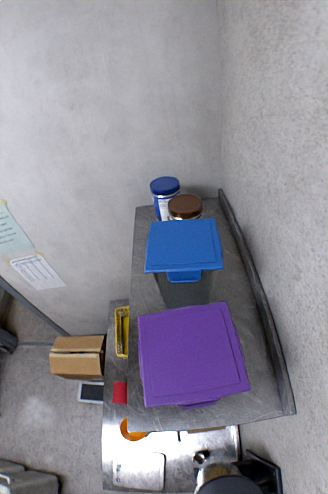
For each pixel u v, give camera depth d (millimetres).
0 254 901
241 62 277
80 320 1519
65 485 1292
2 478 914
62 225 805
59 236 852
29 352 2084
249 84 285
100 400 1539
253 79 264
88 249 931
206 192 724
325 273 223
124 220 813
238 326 442
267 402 345
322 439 213
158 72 398
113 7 246
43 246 890
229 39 276
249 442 599
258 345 411
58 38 289
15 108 417
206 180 683
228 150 523
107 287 1184
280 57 173
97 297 1266
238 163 470
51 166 595
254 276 466
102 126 512
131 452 763
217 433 785
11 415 1682
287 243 313
